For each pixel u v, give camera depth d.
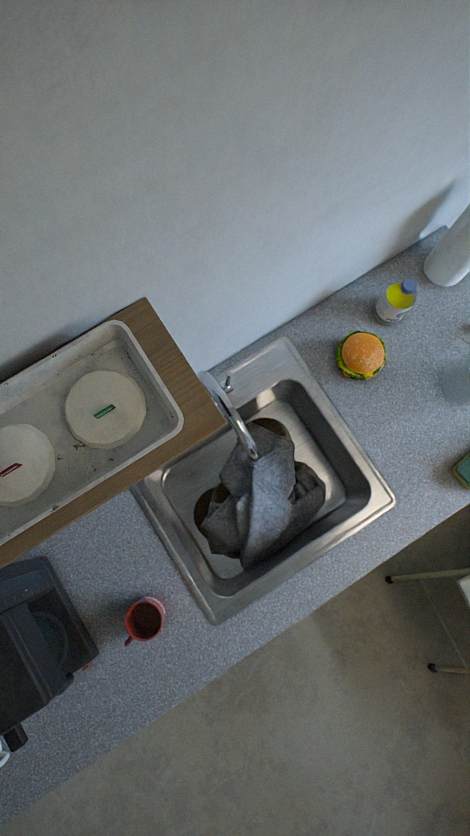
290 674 1.970
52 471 0.650
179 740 1.926
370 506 1.191
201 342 1.033
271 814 1.880
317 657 1.981
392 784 1.898
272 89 0.483
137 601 1.084
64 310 0.620
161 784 1.899
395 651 1.985
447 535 2.067
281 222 0.752
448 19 0.547
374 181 0.817
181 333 0.921
